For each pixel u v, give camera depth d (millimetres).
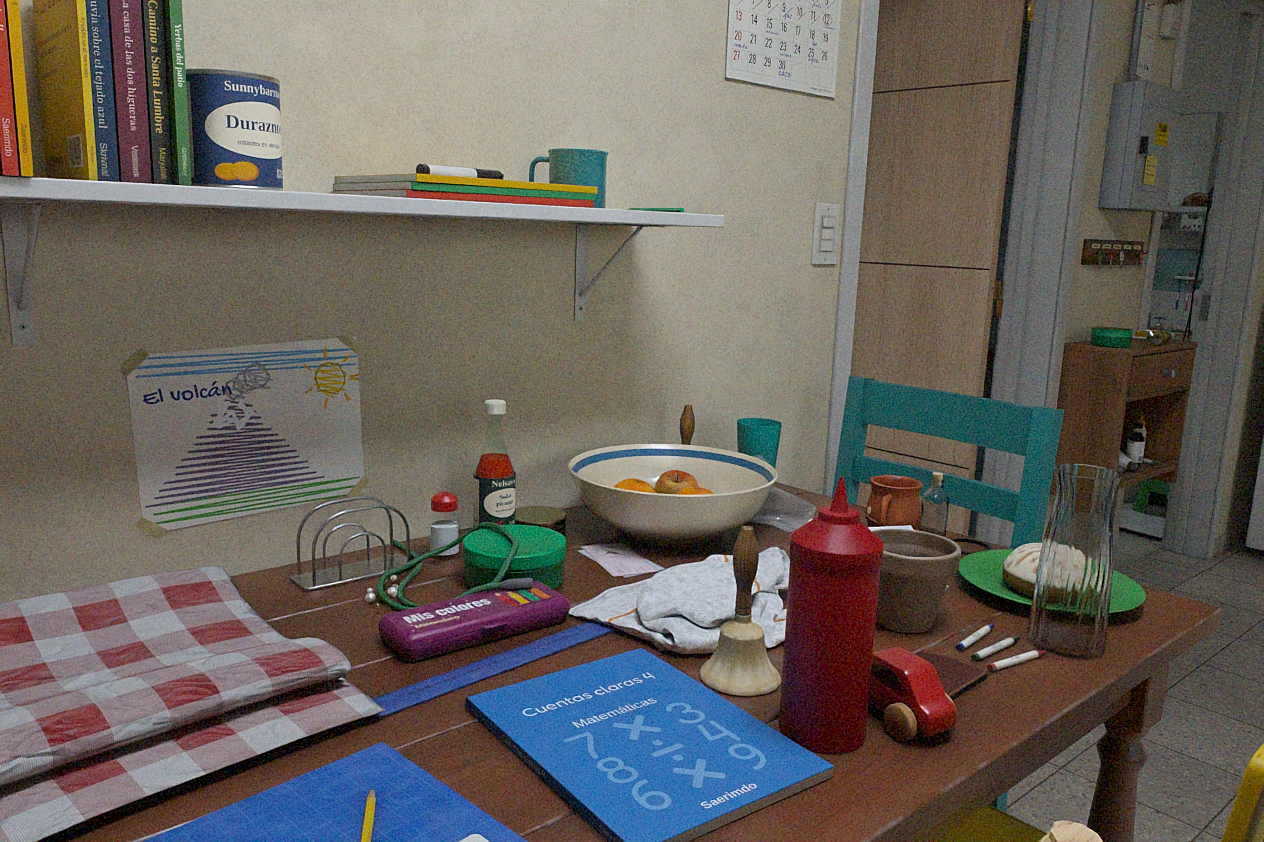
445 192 1085
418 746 821
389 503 1339
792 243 1813
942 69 2678
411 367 1326
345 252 1236
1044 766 2221
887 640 1072
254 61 1124
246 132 983
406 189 1065
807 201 1822
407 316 1309
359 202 1018
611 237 1522
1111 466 2567
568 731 833
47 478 1054
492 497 1312
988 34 2572
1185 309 4403
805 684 827
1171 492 3822
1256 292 3631
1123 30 2558
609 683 923
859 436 1784
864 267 2930
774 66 1694
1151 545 3907
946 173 2702
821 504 1609
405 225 1285
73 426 1062
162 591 1041
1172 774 2206
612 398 1580
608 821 708
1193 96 4379
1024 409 1542
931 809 773
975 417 1618
